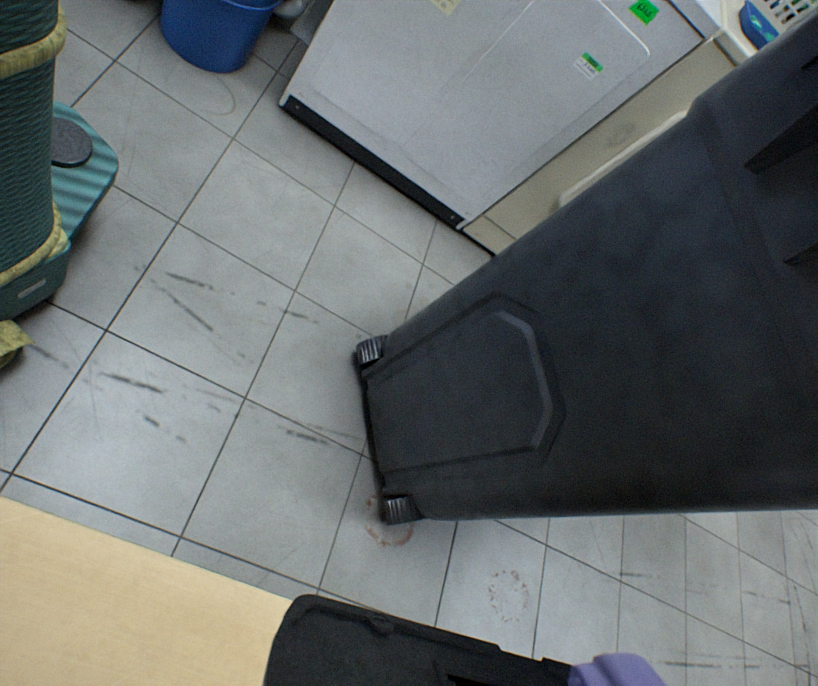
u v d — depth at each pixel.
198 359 1.274
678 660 1.780
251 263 1.429
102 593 0.322
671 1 1.141
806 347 0.637
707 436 0.738
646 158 0.815
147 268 1.280
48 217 0.880
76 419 1.104
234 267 1.399
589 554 1.725
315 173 1.641
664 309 0.787
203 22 1.406
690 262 0.758
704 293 0.742
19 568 0.306
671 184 0.779
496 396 1.052
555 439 0.941
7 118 0.635
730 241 0.716
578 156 1.513
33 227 0.853
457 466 1.156
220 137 1.505
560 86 1.349
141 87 1.426
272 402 1.335
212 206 1.423
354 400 1.458
